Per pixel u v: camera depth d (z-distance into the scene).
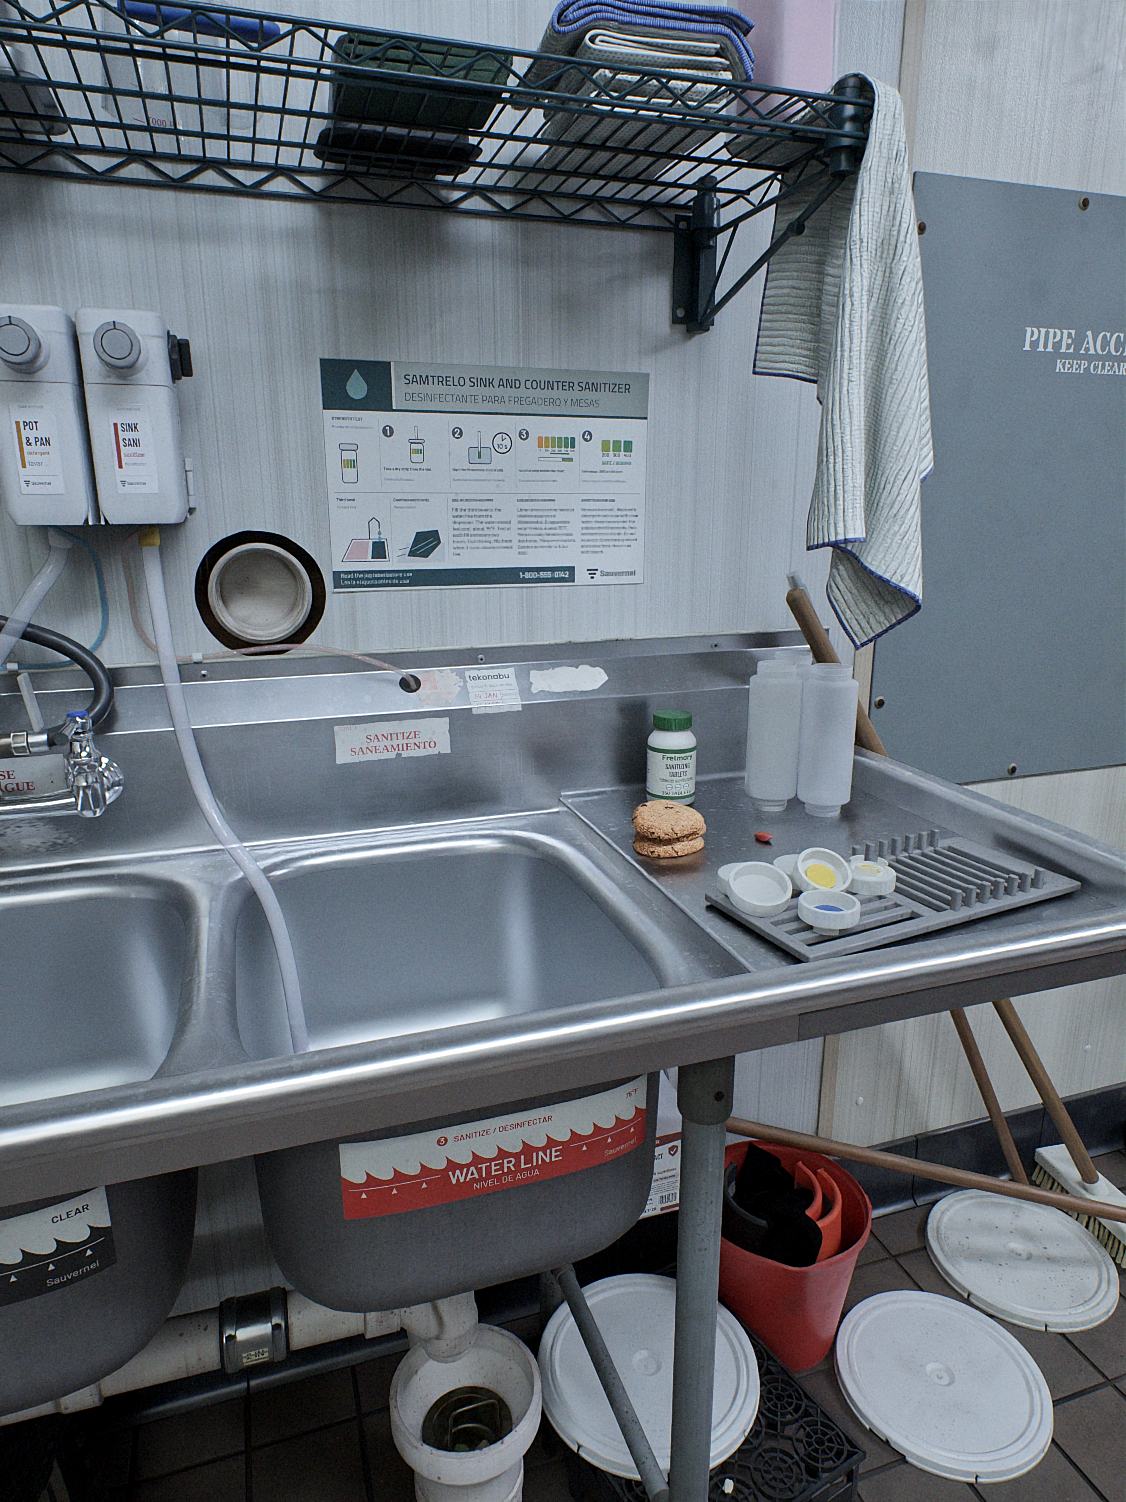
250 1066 0.608
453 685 1.258
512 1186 0.807
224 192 1.059
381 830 1.249
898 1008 0.797
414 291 1.147
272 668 1.199
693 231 1.214
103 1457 1.338
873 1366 1.455
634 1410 1.167
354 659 1.229
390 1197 0.772
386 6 1.065
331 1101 0.649
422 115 0.936
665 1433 1.222
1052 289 1.422
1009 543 1.513
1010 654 1.570
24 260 1.017
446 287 1.158
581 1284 1.604
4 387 0.939
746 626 1.407
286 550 1.259
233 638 1.266
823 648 1.327
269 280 1.095
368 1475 1.315
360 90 0.878
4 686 1.107
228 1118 0.588
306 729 1.188
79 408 0.981
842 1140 1.735
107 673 1.094
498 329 1.189
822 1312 1.418
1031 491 1.501
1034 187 1.370
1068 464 1.511
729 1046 0.749
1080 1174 1.727
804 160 1.067
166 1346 1.000
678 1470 0.959
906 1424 1.363
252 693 1.184
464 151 1.050
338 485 1.174
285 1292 1.060
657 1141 1.335
